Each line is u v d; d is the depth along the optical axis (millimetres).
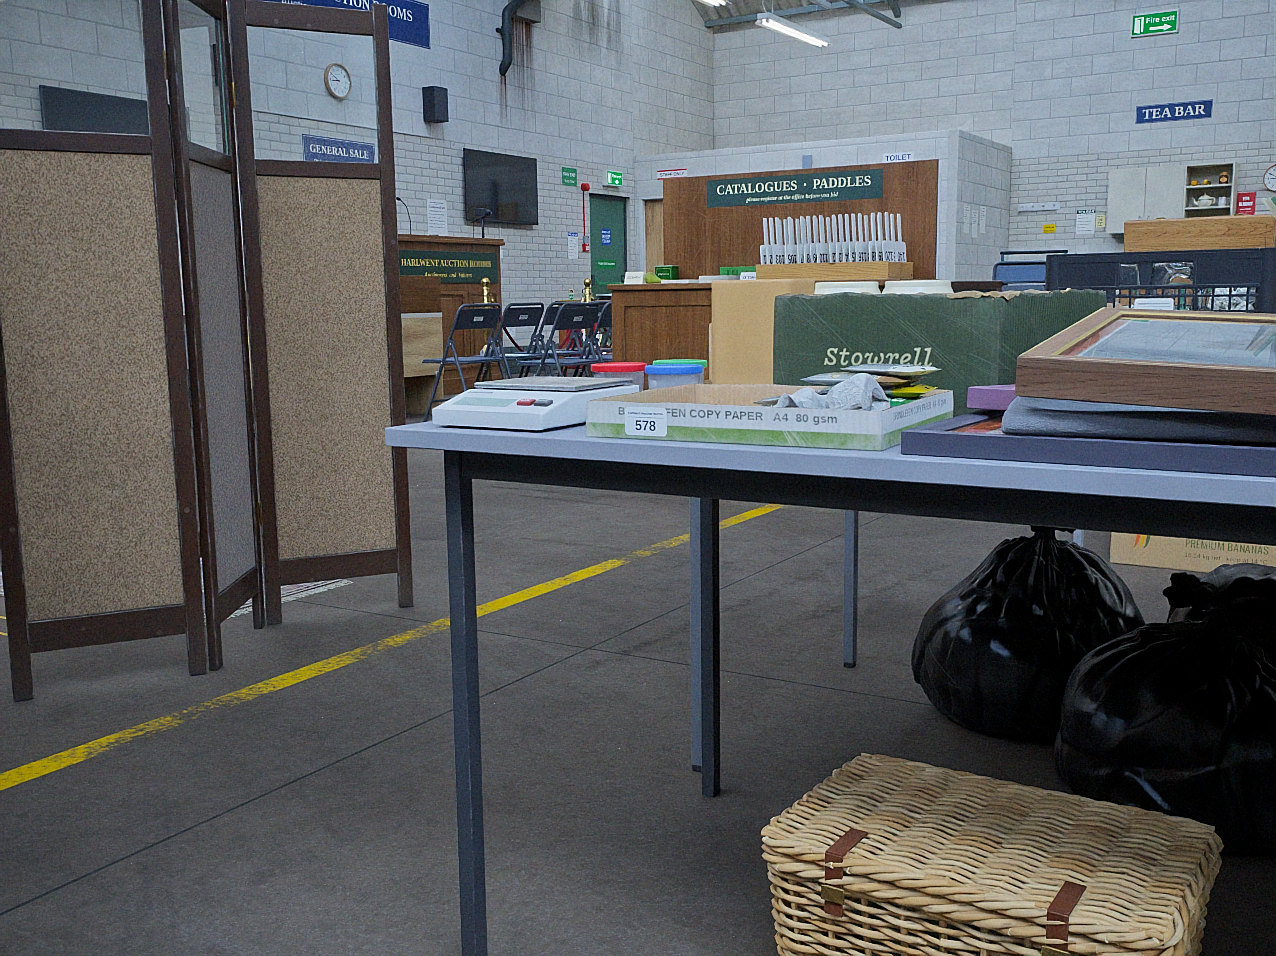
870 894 1387
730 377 1876
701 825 1998
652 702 2601
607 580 3715
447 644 3056
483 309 7796
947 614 2428
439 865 1872
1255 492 982
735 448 1220
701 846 1923
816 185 5740
